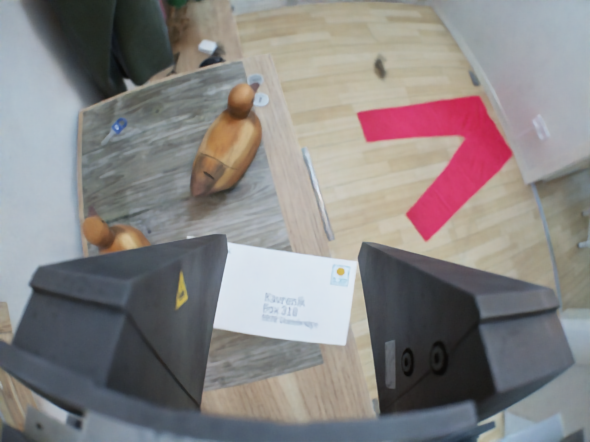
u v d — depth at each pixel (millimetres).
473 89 1634
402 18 1696
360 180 1431
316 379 379
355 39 1604
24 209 264
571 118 1052
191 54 976
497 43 1371
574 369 1138
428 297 69
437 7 1719
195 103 435
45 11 271
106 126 415
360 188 1423
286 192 423
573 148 1091
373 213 1407
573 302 1442
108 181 400
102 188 397
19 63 236
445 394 53
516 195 1520
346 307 399
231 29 1013
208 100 438
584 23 686
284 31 1569
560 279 1459
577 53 834
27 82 265
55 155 354
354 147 1460
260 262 399
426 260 90
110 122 417
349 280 406
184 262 76
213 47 965
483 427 51
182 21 1005
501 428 1246
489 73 1556
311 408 370
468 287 56
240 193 416
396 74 1579
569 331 1273
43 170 317
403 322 82
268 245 406
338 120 1480
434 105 1558
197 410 83
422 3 1739
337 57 1561
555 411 918
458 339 53
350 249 1365
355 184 1424
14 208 242
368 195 1421
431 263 85
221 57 972
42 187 312
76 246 383
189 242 101
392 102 1536
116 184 401
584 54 792
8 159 234
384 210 1415
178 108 431
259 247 405
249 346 379
